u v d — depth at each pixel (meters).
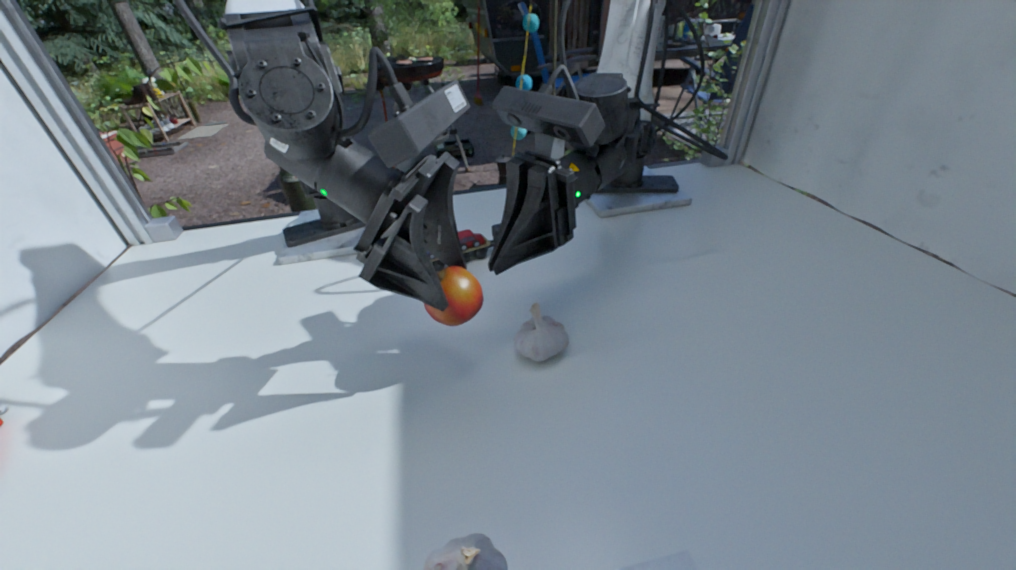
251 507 0.353
